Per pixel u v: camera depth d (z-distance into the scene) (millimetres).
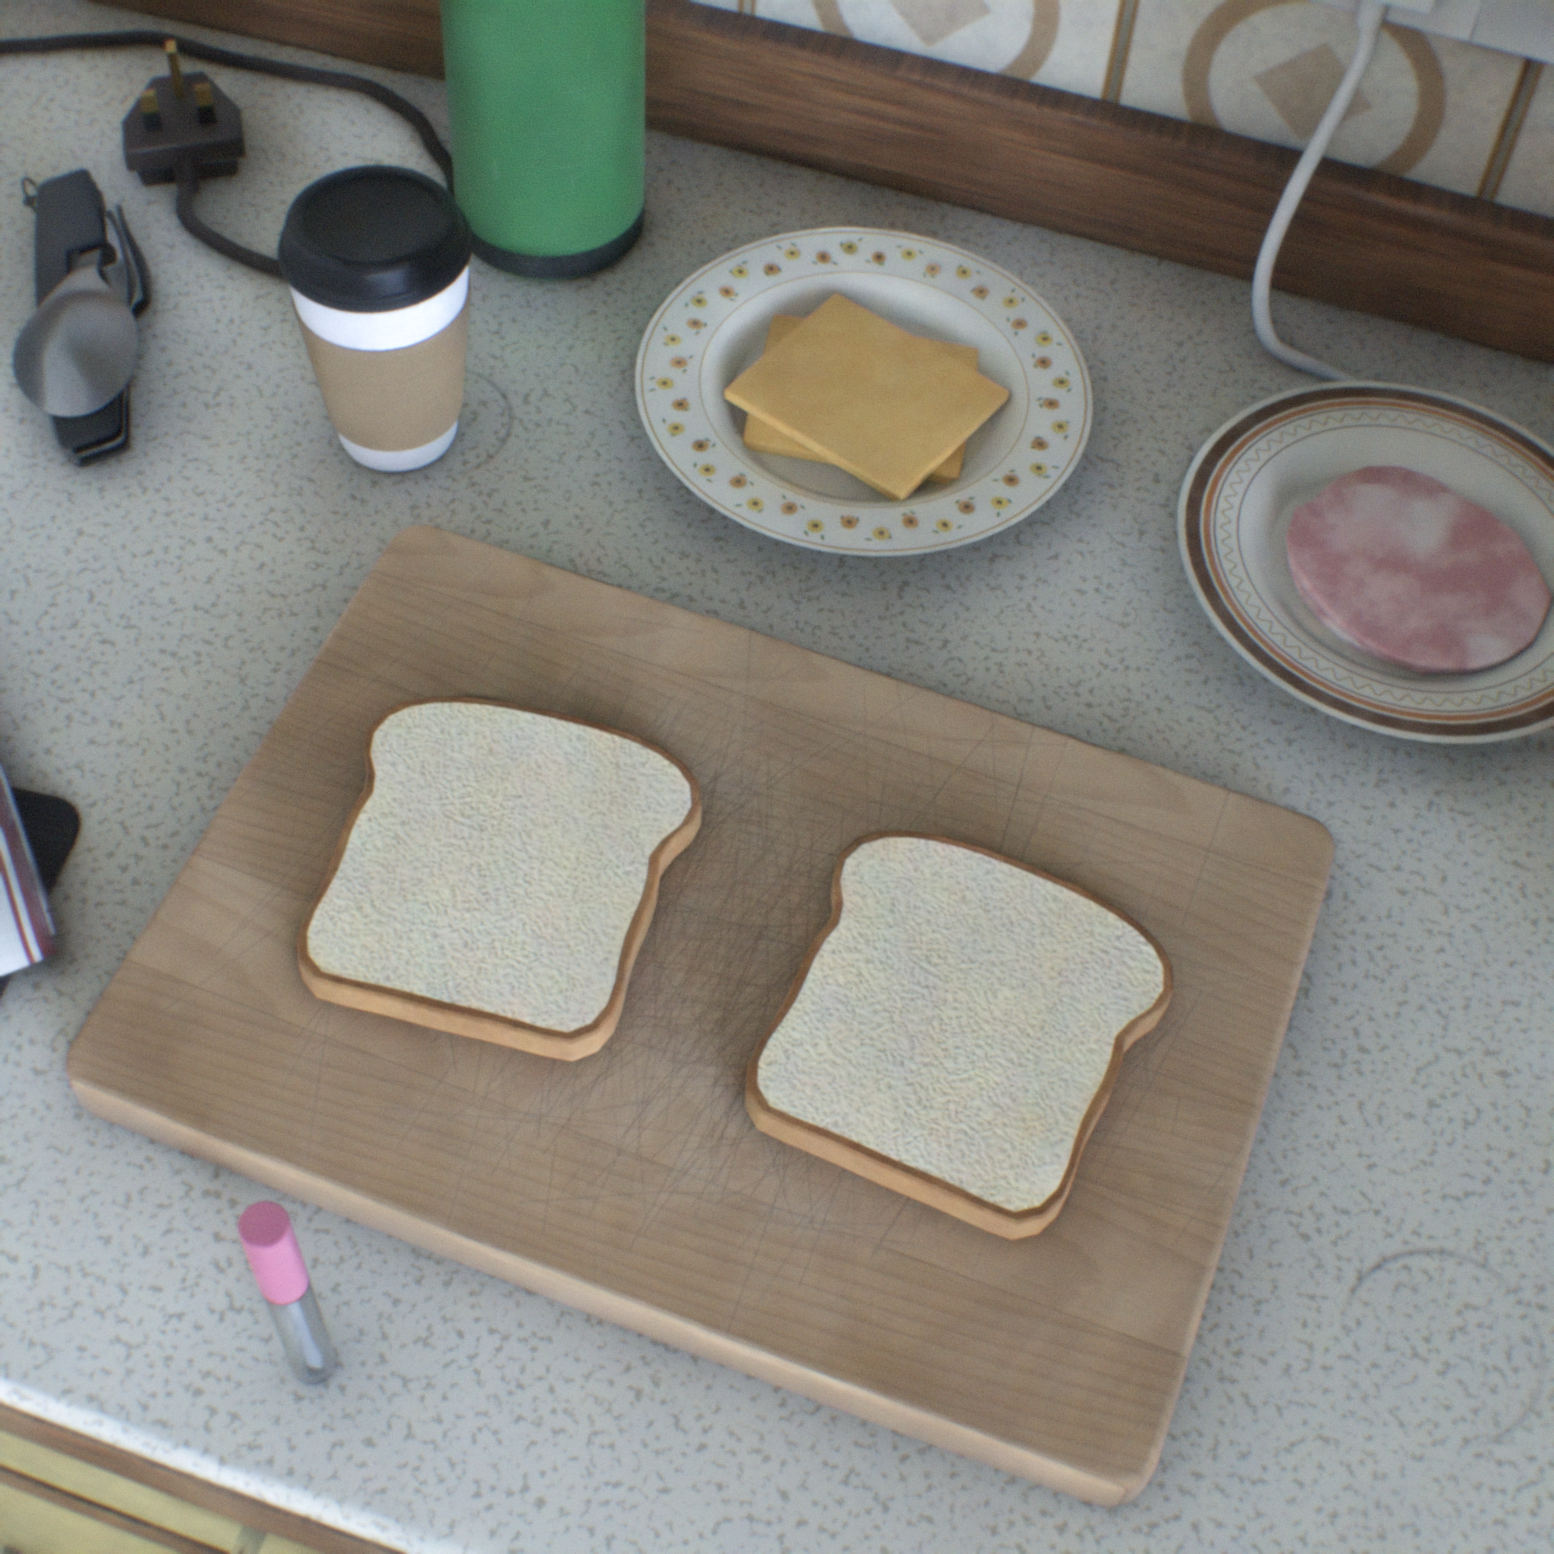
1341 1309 656
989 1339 625
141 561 798
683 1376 636
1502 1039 711
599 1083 666
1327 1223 671
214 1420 621
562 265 879
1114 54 859
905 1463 624
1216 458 826
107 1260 647
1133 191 889
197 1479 619
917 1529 613
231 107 908
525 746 718
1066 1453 607
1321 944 728
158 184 912
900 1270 636
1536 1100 698
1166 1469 626
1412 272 876
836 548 792
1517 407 875
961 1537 612
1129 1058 679
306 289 744
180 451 829
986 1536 613
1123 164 880
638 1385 634
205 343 861
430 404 795
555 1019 663
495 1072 666
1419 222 856
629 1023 678
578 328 874
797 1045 661
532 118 818
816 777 733
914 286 874
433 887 687
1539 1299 660
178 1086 658
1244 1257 664
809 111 909
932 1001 672
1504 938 733
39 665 769
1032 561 816
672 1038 676
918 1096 654
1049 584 810
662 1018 679
